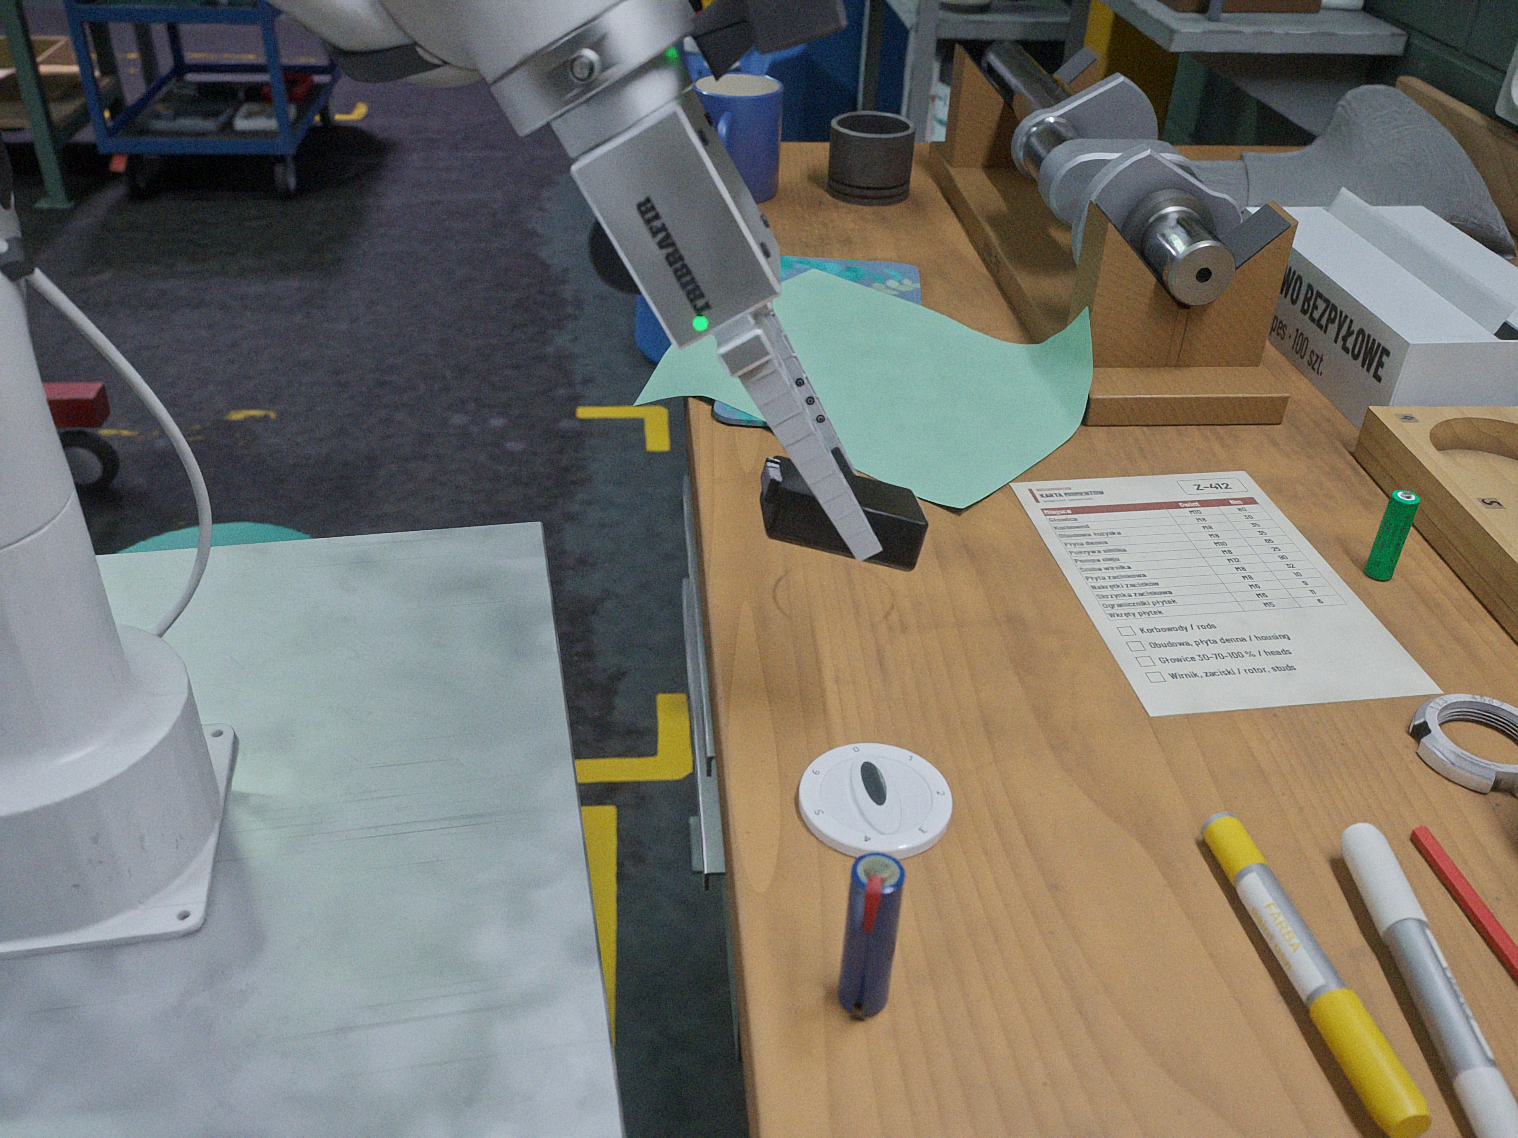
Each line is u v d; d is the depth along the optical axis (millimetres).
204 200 3682
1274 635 671
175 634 716
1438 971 480
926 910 518
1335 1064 467
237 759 638
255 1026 517
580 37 448
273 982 534
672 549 2339
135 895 552
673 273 476
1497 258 923
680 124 455
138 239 3433
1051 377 888
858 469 793
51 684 509
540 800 623
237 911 563
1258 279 844
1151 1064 464
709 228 469
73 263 3291
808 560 714
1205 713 621
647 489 2502
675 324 484
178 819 560
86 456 2378
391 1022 520
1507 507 717
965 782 577
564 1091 498
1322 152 1275
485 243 3490
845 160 1160
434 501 2442
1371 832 532
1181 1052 469
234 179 3830
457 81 506
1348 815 568
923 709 616
